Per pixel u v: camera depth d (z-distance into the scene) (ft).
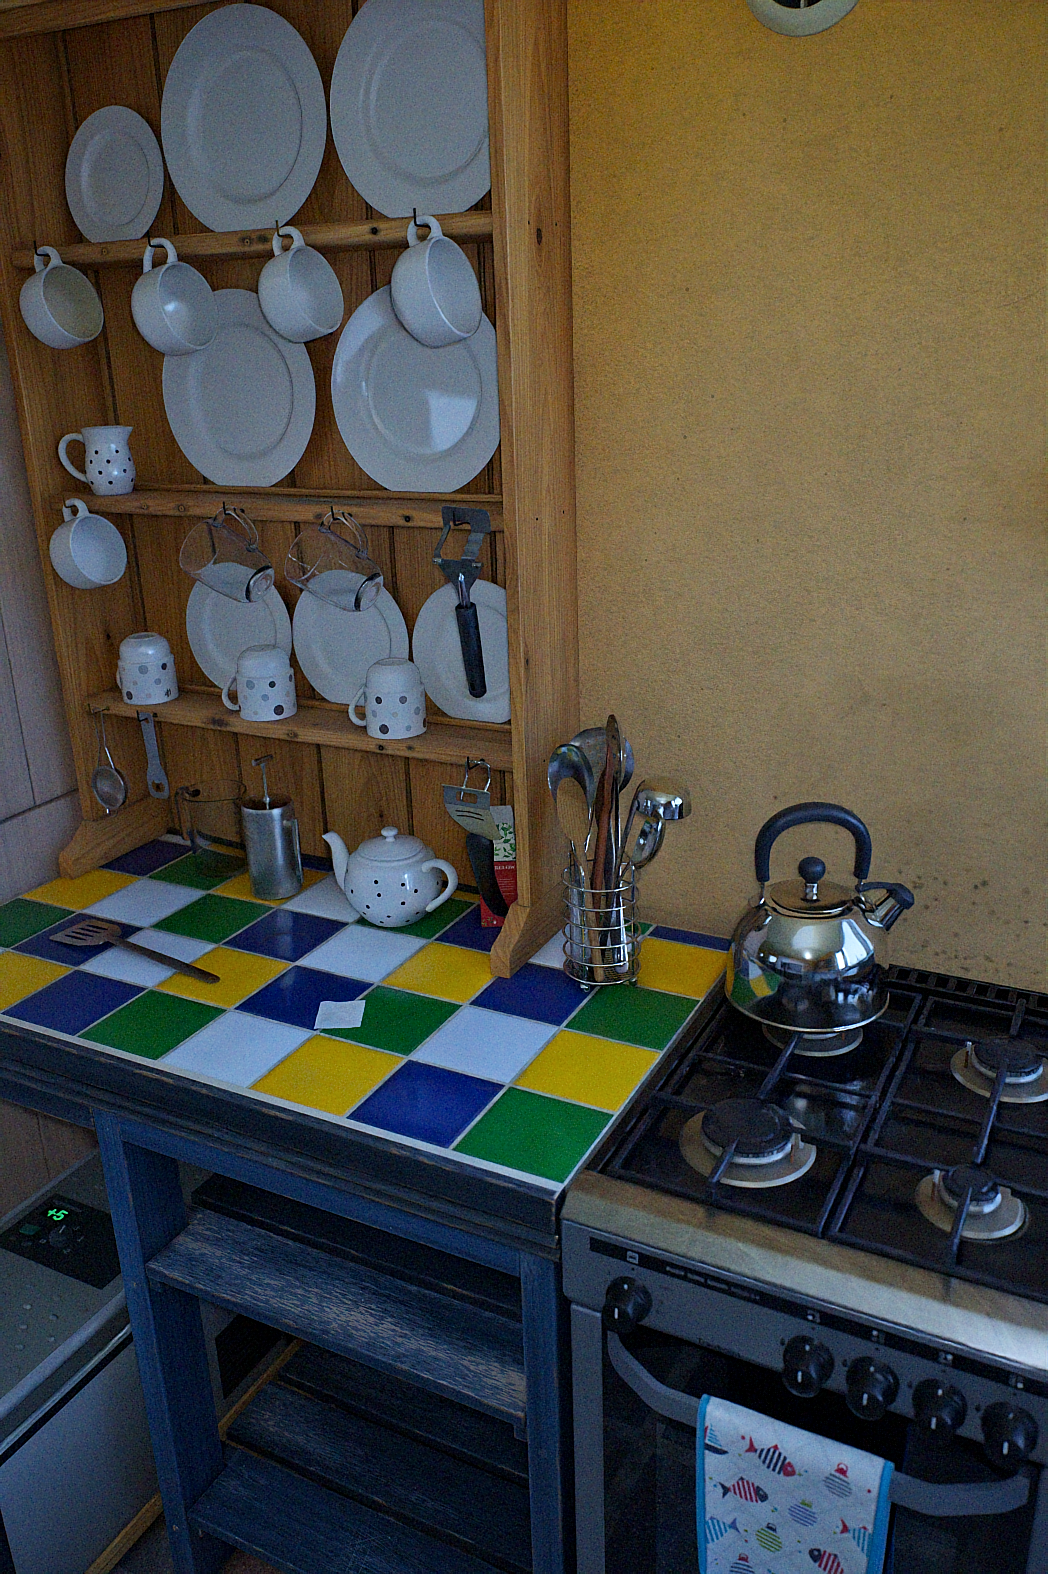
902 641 4.981
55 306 5.826
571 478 5.361
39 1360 5.681
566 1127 4.445
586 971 5.304
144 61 5.684
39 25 5.282
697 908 5.812
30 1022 5.261
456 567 5.112
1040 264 4.340
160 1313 5.522
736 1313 3.870
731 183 4.726
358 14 5.068
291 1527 5.777
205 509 5.770
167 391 6.107
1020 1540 3.709
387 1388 6.521
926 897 5.274
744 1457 3.857
